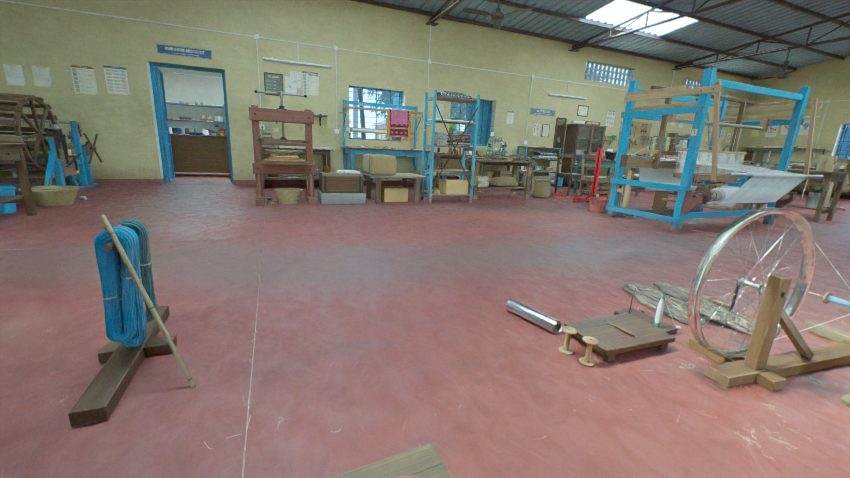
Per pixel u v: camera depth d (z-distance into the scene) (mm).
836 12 7465
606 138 9971
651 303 2139
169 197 5179
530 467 1014
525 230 4080
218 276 2307
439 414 1200
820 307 2254
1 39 5307
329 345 1579
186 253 2732
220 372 1363
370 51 7252
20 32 5363
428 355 1537
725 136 12045
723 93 11502
